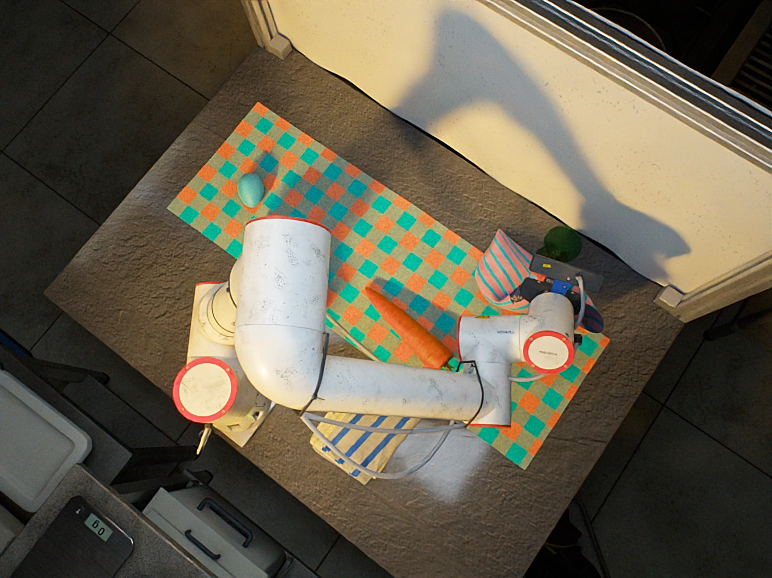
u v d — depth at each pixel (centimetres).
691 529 206.4
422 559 123.9
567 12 81.8
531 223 139.7
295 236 78.5
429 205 141.7
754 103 77.8
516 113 113.6
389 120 147.2
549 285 114.9
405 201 141.9
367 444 126.9
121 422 206.4
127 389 225.1
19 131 251.9
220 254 140.9
